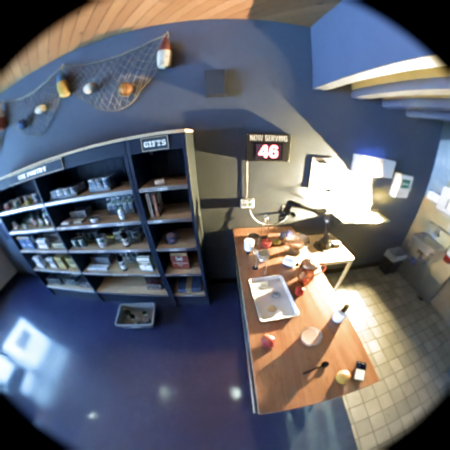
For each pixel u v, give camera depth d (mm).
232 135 1350
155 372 1293
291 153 1443
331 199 1706
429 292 1557
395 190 1550
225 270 2206
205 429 854
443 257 1322
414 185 1589
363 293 1962
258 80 1085
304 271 1076
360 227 1927
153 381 1211
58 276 1926
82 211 1451
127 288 1952
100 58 840
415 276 1850
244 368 1352
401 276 2092
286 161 1433
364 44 452
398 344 1238
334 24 538
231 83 1099
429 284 1578
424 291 1647
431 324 1279
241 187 1617
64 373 1078
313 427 784
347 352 691
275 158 1416
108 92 1040
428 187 1574
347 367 620
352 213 1768
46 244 1491
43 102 942
